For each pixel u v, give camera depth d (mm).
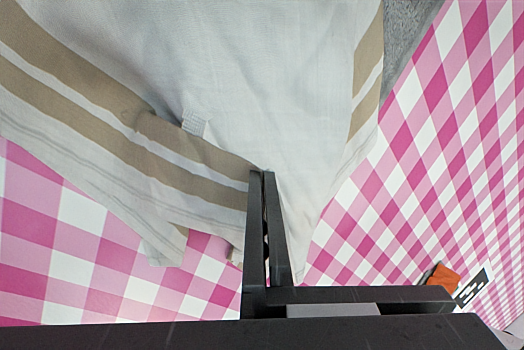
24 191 124
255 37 88
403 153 207
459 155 236
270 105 103
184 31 82
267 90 99
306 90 105
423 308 60
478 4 162
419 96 183
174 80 89
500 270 453
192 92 90
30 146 113
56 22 85
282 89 101
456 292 427
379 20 134
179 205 126
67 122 114
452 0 154
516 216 356
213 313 224
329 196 200
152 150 111
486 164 260
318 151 122
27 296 152
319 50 98
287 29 91
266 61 94
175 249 162
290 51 95
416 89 179
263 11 85
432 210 268
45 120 110
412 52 159
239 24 85
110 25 81
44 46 92
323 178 133
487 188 286
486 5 164
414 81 174
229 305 226
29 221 131
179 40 83
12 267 140
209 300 213
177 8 79
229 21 83
